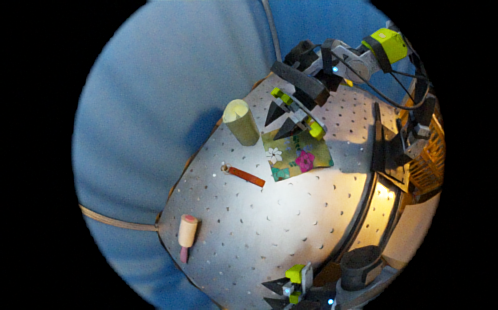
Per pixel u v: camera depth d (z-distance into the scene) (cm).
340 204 21.6
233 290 15.3
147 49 9.7
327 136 30.4
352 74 10.9
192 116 33.0
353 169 24.1
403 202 44.2
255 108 42.7
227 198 29.9
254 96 46.6
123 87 10.0
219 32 21.5
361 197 20.2
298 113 19.8
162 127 25.9
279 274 17.0
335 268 12.3
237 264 20.3
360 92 34.3
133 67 9.5
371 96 31.8
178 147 34.4
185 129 32.8
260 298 12.8
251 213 26.6
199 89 31.3
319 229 20.6
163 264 16.6
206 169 35.9
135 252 10.4
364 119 28.8
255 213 26.4
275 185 28.4
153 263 13.1
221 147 38.3
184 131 32.8
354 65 9.3
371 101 30.8
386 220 13.5
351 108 32.1
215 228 26.5
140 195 23.1
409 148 9.9
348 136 28.4
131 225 17.2
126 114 14.5
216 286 16.3
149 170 25.6
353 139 27.5
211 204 30.1
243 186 30.4
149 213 28.6
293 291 7.4
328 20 16.9
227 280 17.6
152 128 23.6
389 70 5.3
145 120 20.5
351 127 29.2
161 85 19.4
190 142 36.7
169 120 26.6
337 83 15.5
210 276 18.6
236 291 15.1
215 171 34.7
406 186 12.2
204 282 17.1
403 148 12.6
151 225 27.4
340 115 32.7
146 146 23.1
